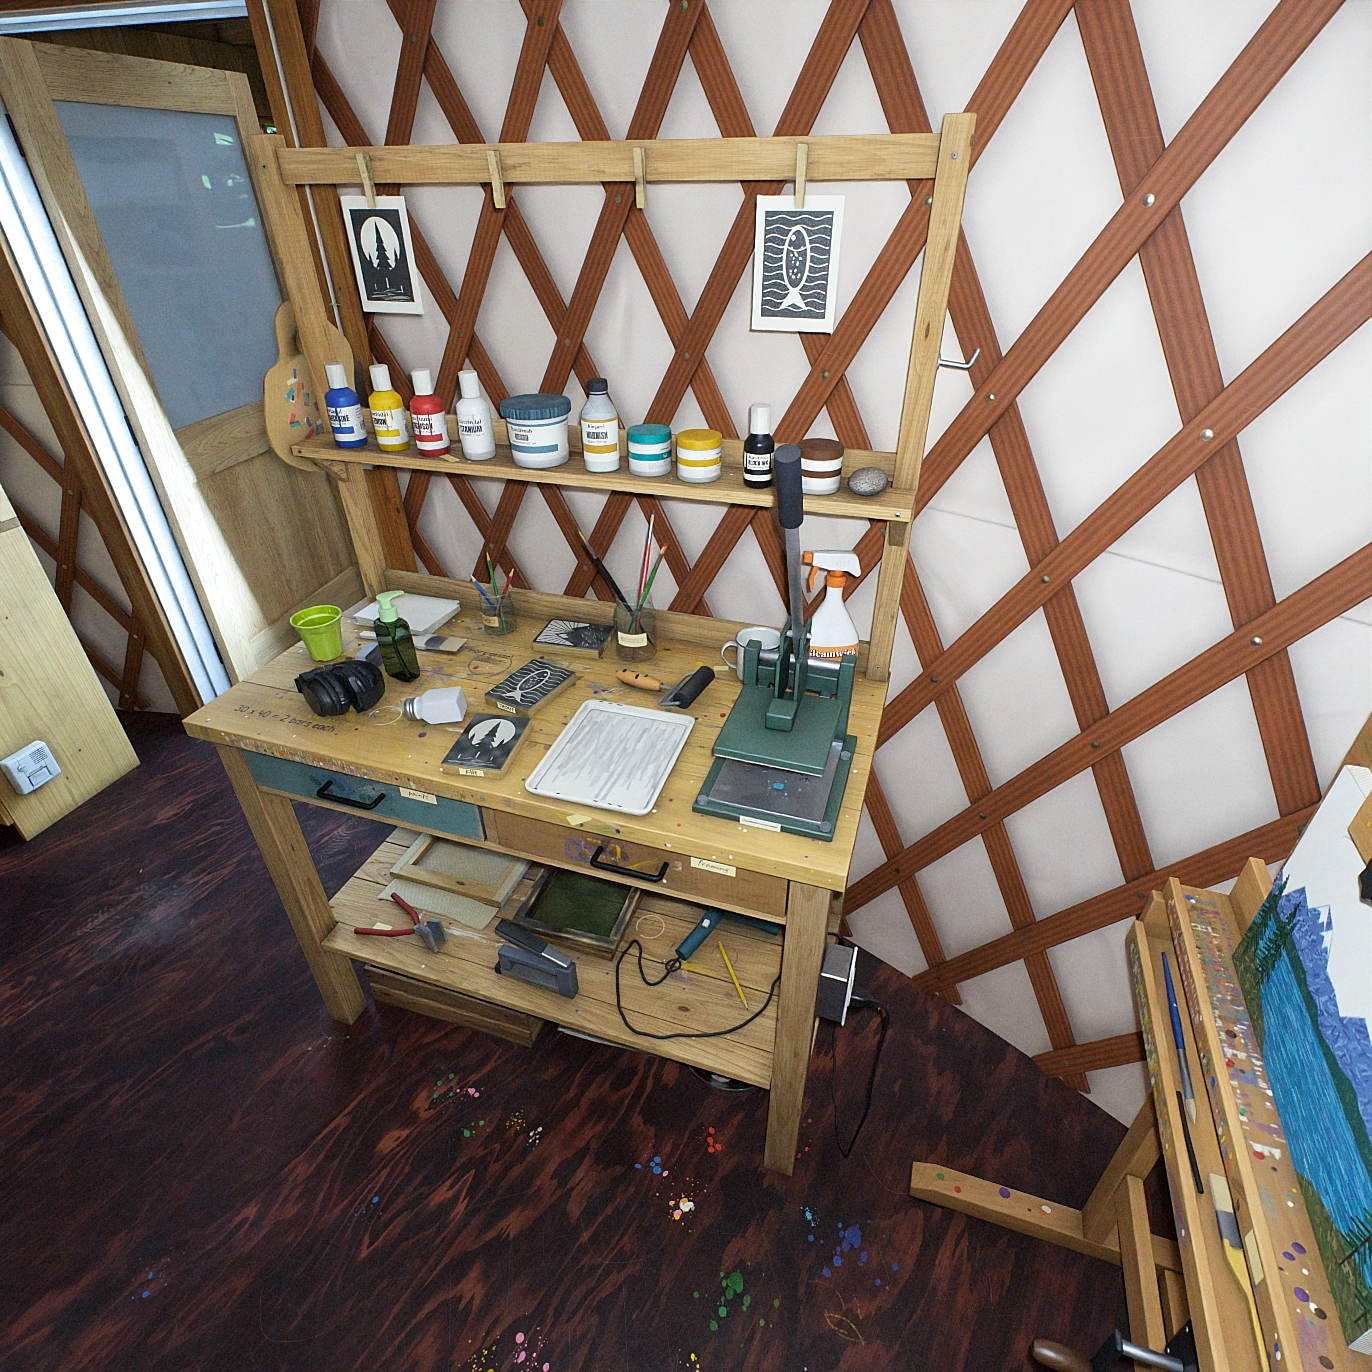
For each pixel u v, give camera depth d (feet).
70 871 7.520
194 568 8.730
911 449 4.017
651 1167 5.229
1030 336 3.770
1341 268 3.026
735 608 5.915
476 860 6.245
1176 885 3.381
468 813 4.233
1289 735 3.700
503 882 5.973
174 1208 5.045
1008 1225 4.853
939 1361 4.362
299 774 4.551
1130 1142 4.215
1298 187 3.024
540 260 5.298
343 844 7.793
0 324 7.231
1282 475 3.412
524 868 6.106
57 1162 5.288
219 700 4.679
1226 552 3.599
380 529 7.059
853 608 5.275
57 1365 4.381
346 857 7.643
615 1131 5.428
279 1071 5.814
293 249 4.535
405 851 6.341
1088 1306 4.567
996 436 4.108
